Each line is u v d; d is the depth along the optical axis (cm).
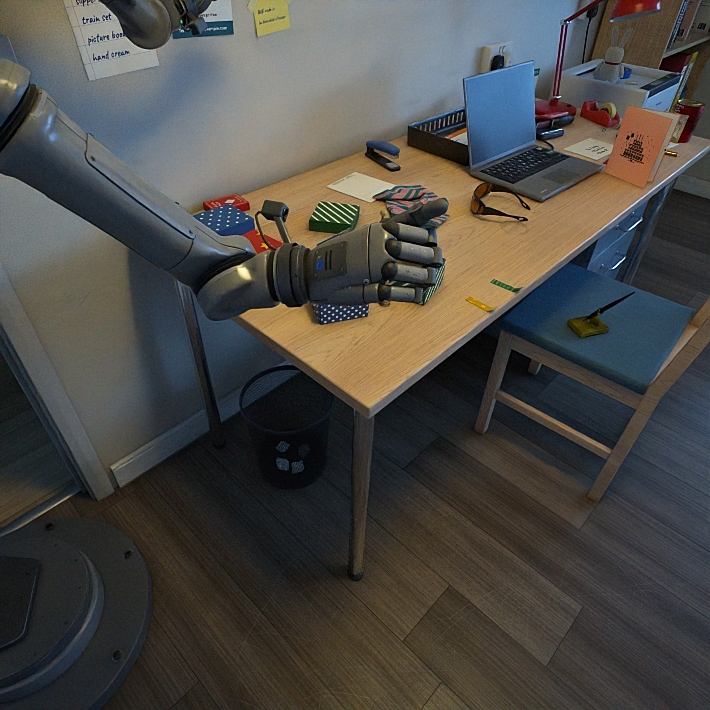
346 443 166.9
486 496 152.9
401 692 114.8
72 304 116.3
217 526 144.2
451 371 193.3
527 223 124.3
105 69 98.4
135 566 130.4
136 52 100.8
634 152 139.6
